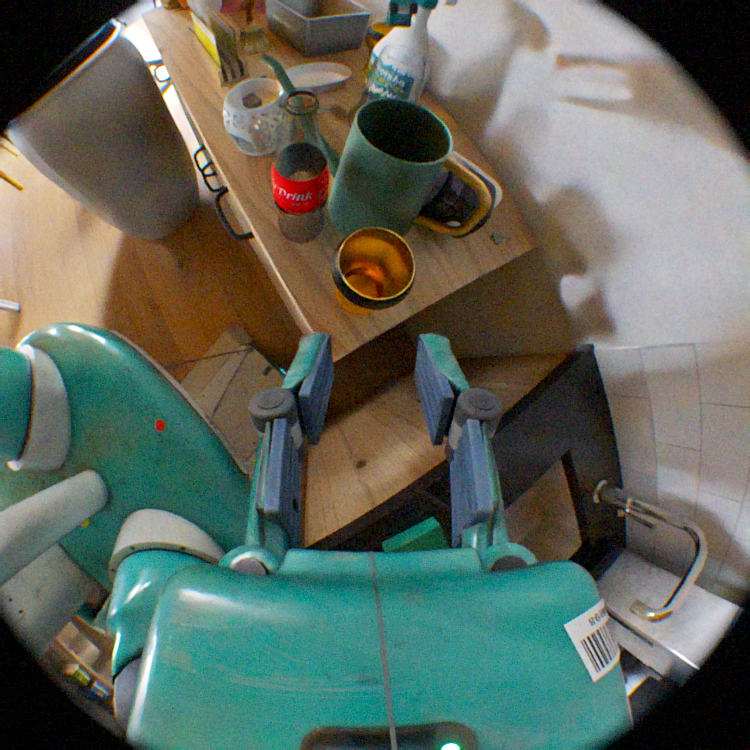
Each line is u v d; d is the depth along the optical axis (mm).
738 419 173
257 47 283
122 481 227
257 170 319
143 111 426
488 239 392
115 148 438
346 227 324
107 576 215
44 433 171
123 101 338
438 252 375
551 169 304
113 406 227
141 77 335
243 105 236
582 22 92
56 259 876
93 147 373
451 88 329
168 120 562
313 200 238
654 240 225
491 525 56
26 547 88
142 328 1036
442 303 864
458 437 85
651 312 283
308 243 339
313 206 249
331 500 492
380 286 350
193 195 964
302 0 242
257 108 226
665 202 181
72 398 210
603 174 237
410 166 201
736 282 136
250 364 944
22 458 148
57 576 165
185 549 210
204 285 1095
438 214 314
